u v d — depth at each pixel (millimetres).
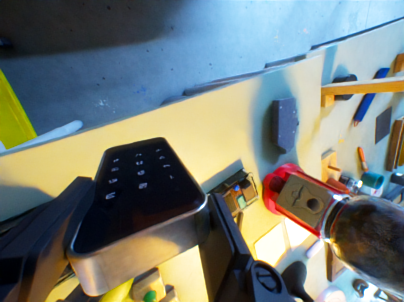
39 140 484
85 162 248
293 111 394
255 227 458
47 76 856
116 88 988
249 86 347
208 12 1124
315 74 426
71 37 863
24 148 224
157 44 1032
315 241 625
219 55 1224
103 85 958
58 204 61
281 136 395
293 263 584
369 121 693
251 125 372
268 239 493
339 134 623
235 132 357
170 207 76
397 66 660
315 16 1544
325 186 374
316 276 684
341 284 932
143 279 330
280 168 434
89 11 872
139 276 331
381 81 408
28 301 51
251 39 1311
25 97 841
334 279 829
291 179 402
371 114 686
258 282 58
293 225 536
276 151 428
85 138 241
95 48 909
